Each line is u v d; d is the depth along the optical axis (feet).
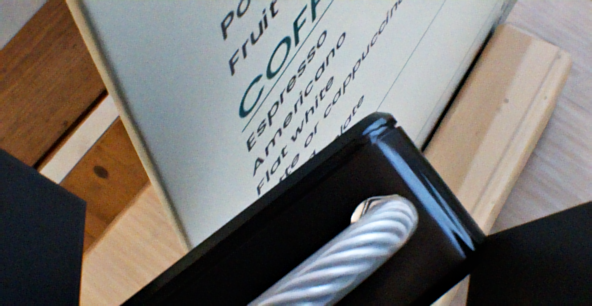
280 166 0.430
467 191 0.769
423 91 0.677
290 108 0.401
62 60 3.848
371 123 0.210
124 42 0.241
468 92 0.809
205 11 0.277
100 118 2.112
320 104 0.441
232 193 0.384
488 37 0.856
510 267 0.208
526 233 0.200
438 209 0.208
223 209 0.384
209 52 0.294
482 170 0.777
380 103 0.562
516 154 0.783
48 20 3.937
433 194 0.209
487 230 0.807
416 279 0.204
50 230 0.207
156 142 0.290
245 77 0.334
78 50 3.865
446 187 0.214
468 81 0.816
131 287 0.856
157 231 0.879
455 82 0.799
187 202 0.341
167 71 0.273
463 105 0.803
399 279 0.204
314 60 0.400
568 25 0.955
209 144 0.333
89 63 3.836
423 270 0.204
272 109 0.379
